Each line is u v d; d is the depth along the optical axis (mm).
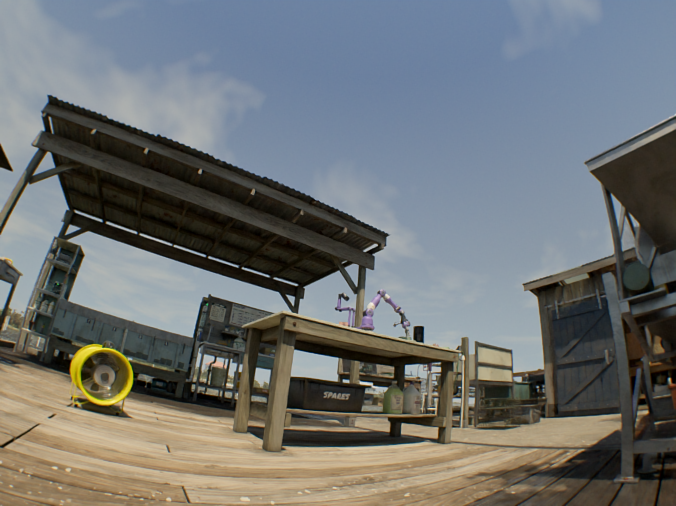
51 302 3668
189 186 3488
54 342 3148
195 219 4475
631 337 5182
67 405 1363
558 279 4939
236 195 4044
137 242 4926
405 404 2469
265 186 3786
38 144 2567
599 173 1031
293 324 1879
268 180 3738
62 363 3635
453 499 873
